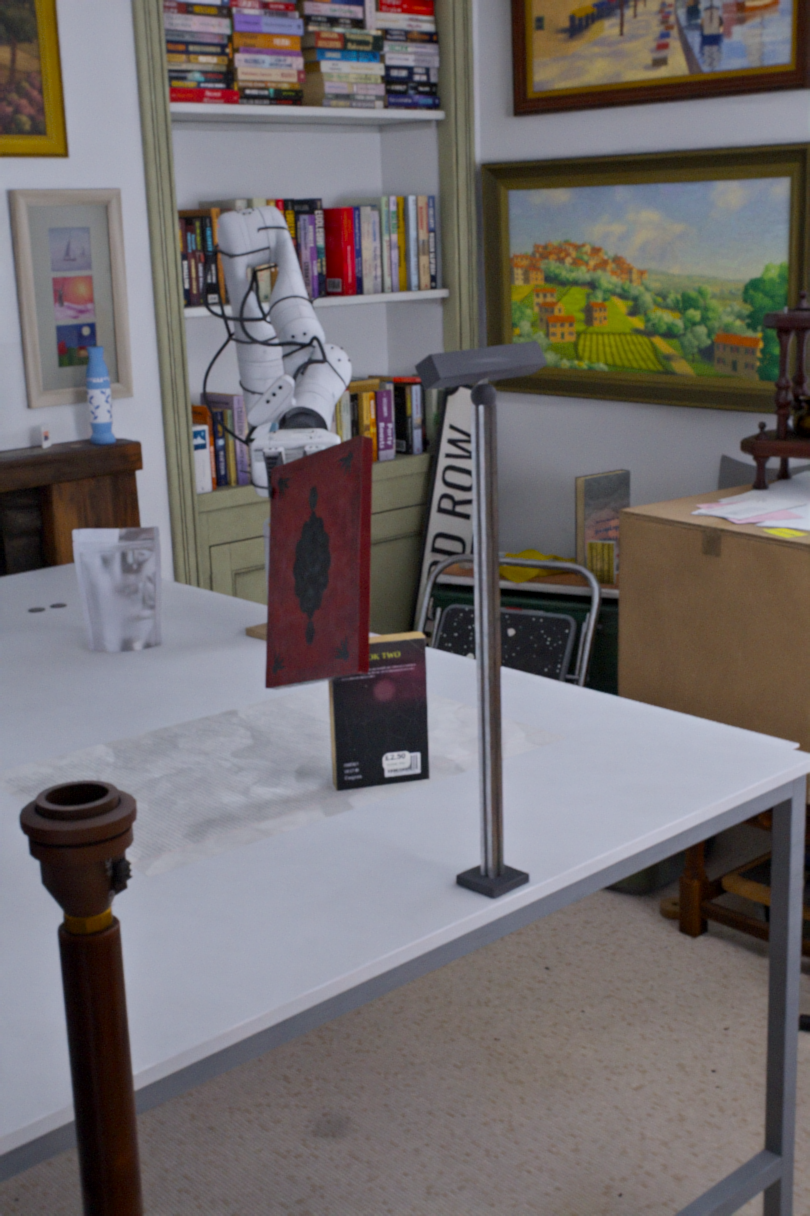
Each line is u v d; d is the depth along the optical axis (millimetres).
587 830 1860
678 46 3797
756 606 2990
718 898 3537
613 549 3841
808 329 3270
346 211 4113
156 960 1568
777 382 3344
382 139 4487
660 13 3815
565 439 4339
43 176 3466
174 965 1556
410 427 4422
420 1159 2599
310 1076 2858
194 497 3874
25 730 2295
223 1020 1446
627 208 3994
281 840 1859
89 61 3497
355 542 1879
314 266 4103
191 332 4158
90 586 2683
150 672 2571
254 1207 2488
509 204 4292
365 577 1870
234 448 4000
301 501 1988
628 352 4092
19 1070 1374
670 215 3900
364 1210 2472
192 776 2082
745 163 3692
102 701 2423
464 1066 2875
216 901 1698
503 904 1678
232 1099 2793
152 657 2659
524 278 4309
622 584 3274
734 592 3029
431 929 1616
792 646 2937
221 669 2575
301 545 1975
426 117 4231
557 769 2066
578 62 4032
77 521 3524
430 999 3123
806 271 3610
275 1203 2497
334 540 1916
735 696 3076
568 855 1790
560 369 4274
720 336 3865
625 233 4016
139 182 3635
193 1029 1432
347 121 4253
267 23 3844
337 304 4124
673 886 3606
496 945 3343
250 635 2768
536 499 4467
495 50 4253
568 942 3347
